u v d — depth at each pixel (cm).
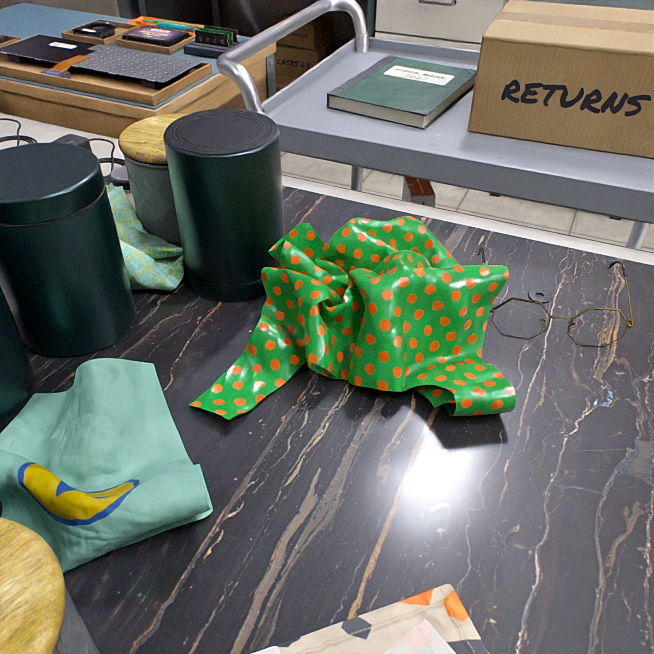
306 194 84.4
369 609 41.2
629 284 68.7
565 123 84.9
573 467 49.9
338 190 85.5
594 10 90.9
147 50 115.3
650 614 41.1
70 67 107.3
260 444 51.6
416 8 211.3
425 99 94.4
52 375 57.7
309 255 65.1
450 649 39.1
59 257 52.7
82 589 42.2
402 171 83.6
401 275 53.4
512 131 88.1
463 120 93.9
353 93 96.3
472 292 55.9
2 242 51.4
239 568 43.3
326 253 63.3
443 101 94.1
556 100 83.6
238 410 53.5
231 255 62.3
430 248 65.6
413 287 53.8
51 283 54.0
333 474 49.3
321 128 91.6
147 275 65.1
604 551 44.4
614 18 87.6
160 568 43.3
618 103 81.0
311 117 94.8
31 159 54.3
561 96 83.0
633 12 89.8
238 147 56.7
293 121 93.6
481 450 51.2
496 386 52.5
